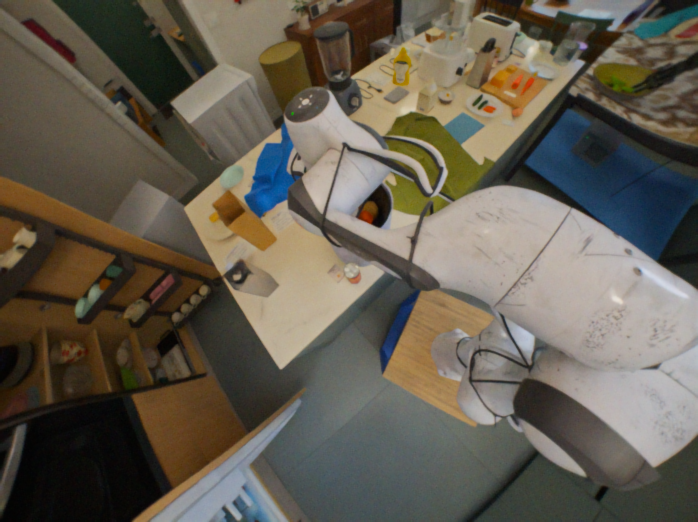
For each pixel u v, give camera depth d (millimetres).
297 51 1607
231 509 518
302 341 742
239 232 714
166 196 1235
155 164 1985
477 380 379
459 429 1246
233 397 1560
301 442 1379
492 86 975
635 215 1238
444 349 663
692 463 609
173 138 2935
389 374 760
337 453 1320
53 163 1313
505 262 147
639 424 111
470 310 783
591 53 1596
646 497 614
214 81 1613
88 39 2124
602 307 106
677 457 628
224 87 1535
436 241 180
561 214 134
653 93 837
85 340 1130
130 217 1247
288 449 1374
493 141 884
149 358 1585
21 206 576
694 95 792
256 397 1534
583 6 1444
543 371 175
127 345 1388
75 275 882
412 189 868
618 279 103
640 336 94
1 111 1005
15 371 719
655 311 91
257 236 797
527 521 774
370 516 1141
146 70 2879
